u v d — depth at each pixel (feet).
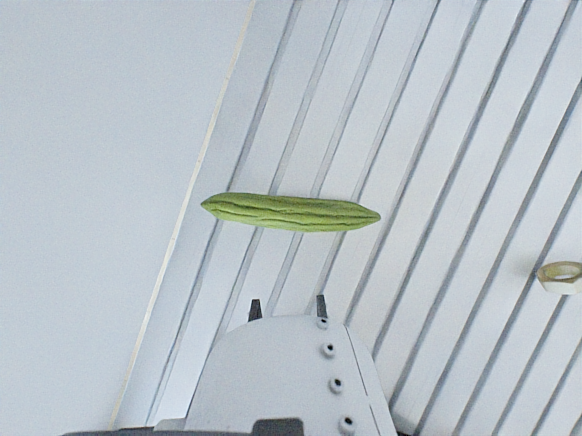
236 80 0.897
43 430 0.637
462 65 0.886
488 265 0.957
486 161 0.918
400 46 0.881
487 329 0.982
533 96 0.906
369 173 0.931
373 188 0.931
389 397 1.013
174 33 0.568
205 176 0.931
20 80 0.327
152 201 0.735
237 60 0.890
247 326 0.354
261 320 0.358
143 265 0.823
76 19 0.364
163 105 0.623
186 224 0.950
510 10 0.867
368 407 0.264
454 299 0.971
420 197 0.933
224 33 0.779
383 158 0.920
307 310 1.021
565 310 0.972
